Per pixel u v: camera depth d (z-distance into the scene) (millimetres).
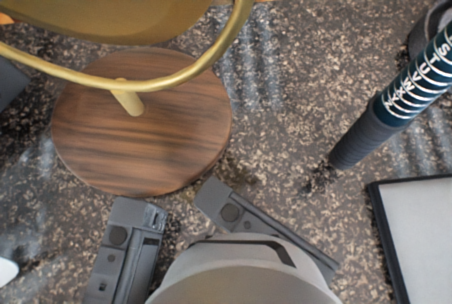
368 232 243
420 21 289
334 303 83
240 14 134
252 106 284
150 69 277
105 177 248
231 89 290
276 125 276
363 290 229
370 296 227
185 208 254
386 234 230
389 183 242
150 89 215
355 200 251
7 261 221
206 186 199
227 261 87
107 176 248
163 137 253
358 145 203
